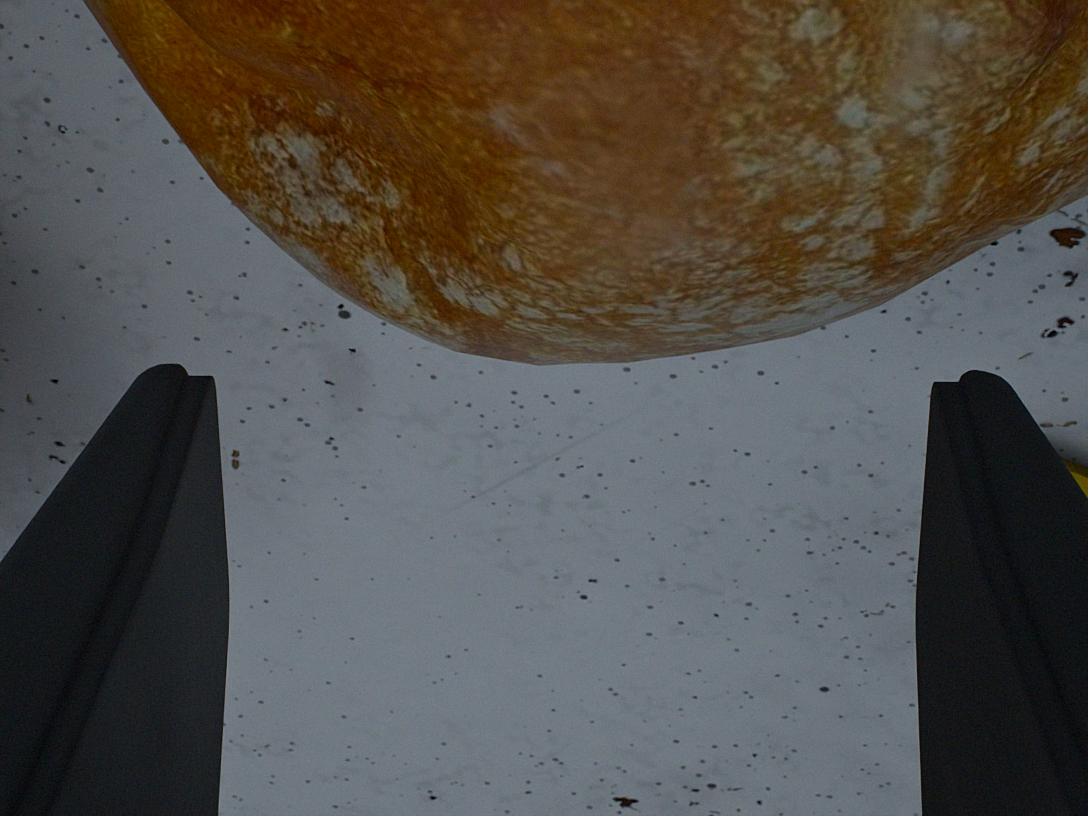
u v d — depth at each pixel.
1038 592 0.088
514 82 0.177
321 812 0.381
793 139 0.181
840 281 0.197
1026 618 0.088
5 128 0.276
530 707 0.354
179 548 0.096
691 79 0.175
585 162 0.181
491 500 0.319
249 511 0.325
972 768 0.093
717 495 0.314
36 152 0.279
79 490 0.095
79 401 0.311
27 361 0.306
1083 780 0.080
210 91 0.207
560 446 0.309
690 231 0.186
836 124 0.181
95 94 0.271
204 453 0.102
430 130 0.185
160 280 0.293
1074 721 0.082
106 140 0.276
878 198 0.188
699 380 0.298
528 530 0.323
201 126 0.210
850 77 0.178
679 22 0.173
